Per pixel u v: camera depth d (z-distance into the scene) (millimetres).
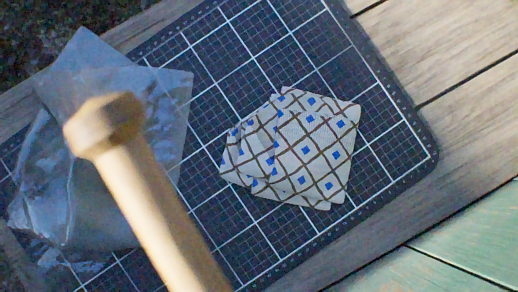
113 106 224
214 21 800
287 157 771
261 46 799
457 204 793
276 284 790
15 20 1669
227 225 791
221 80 797
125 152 228
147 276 788
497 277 482
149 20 802
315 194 778
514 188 748
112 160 228
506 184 797
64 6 1667
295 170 767
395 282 642
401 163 793
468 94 798
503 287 463
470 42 801
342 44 799
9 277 1644
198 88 797
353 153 794
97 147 225
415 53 800
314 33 799
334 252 791
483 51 800
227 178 780
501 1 803
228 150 776
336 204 791
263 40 799
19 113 798
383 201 791
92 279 788
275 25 800
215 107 796
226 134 795
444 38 801
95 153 227
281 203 791
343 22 800
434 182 794
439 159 796
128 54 798
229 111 796
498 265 508
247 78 797
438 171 795
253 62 798
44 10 1670
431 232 778
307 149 777
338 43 799
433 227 800
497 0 803
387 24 802
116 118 224
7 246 792
